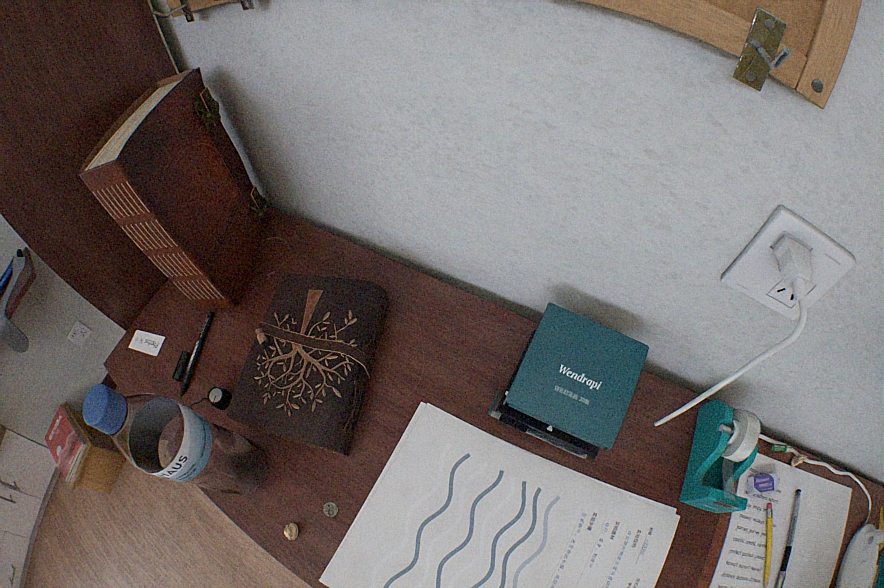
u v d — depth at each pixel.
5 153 0.170
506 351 0.382
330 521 0.292
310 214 0.522
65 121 0.235
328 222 0.513
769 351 0.169
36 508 0.703
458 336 0.395
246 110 0.387
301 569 0.264
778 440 0.314
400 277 0.442
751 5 0.092
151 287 0.446
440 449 0.328
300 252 0.473
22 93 0.160
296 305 0.371
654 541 0.259
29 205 0.227
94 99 0.259
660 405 0.336
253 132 0.419
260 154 0.456
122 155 0.219
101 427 0.147
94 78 0.245
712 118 0.161
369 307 0.367
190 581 0.772
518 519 0.287
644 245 0.264
